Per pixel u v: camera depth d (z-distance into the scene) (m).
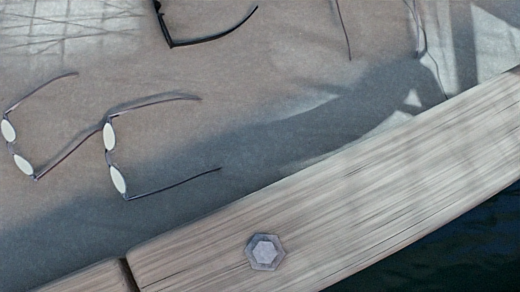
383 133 0.473
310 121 0.628
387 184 0.455
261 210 0.451
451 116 0.472
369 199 0.452
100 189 0.608
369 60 0.650
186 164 0.615
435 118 0.472
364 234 0.443
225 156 0.617
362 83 0.641
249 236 0.444
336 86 0.640
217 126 0.628
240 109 0.633
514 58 0.650
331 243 0.441
